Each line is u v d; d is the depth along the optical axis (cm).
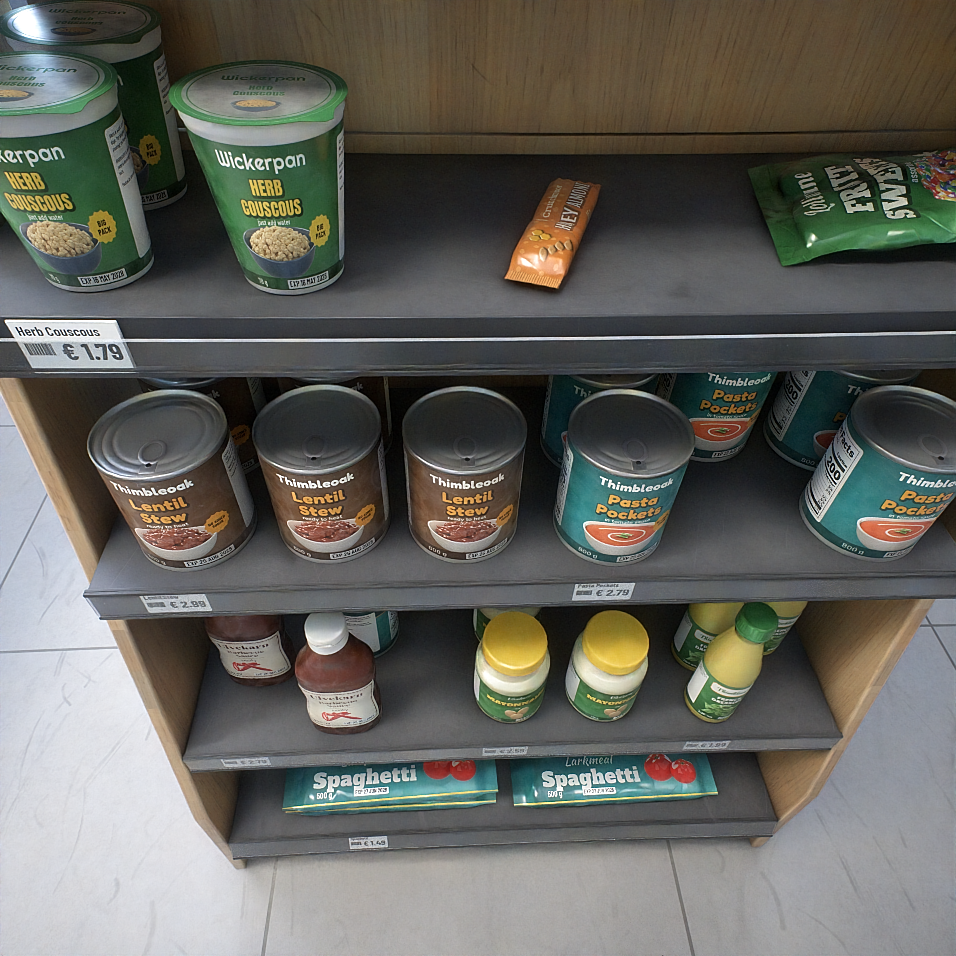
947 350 45.0
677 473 53.5
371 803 93.4
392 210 51.1
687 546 62.3
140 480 50.7
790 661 88.2
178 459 52.4
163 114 46.9
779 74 55.1
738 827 98.5
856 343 44.2
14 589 136.8
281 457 52.8
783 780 96.7
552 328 42.2
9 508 150.3
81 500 57.7
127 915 101.1
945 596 63.0
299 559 60.3
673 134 58.1
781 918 102.8
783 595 62.3
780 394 69.1
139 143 46.5
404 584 58.1
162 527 54.8
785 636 90.6
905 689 127.3
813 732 82.2
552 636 89.6
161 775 113.9
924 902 104.9
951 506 64.2
